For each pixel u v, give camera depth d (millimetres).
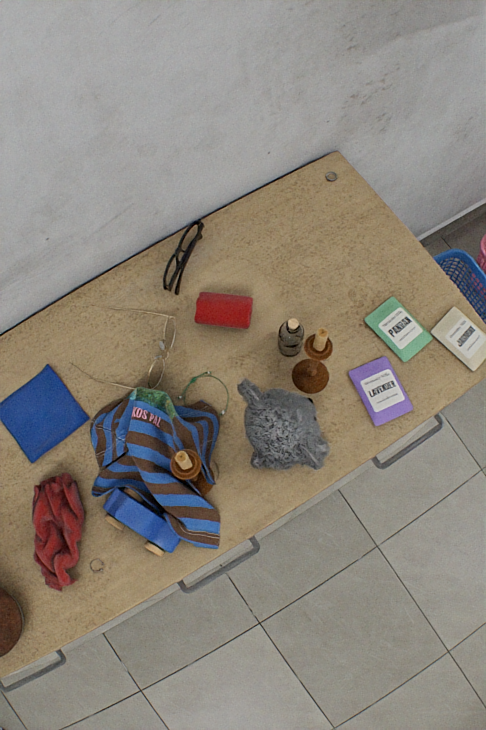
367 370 1000
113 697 1617
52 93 671
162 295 1059
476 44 1060
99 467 967
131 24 639
